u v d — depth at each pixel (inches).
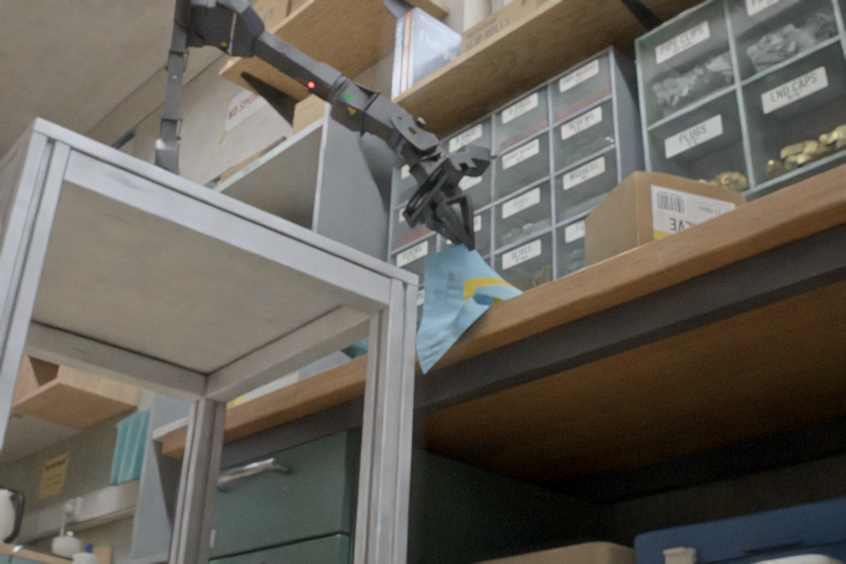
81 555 107.34
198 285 48.63
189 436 58.16
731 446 60.93
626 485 65.66
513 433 60.31
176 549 54.97
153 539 91.77
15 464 152.76
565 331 45.88
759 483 61.31
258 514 57.72
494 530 59.74
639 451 62.70
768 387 52.42
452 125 91.41
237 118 135.35
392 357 45.37
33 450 147.62
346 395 55.54
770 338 46.87
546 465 65.93
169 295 49.75
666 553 39.93
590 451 62.98
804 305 43.65
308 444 56.49
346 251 45.72
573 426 58.83
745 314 44.65
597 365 50.46
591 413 56.75
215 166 135.48
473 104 88.50
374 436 44.39
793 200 37.66
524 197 76.59
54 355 53.52
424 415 57.99
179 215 40.55
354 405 55.55
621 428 58.89
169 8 143.27
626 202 45.71
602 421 57.90
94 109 165.67
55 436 140.77
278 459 58.15
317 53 112.07
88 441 135.41
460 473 59.28
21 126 170.57
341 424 55.81
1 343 34.13
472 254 54.84
